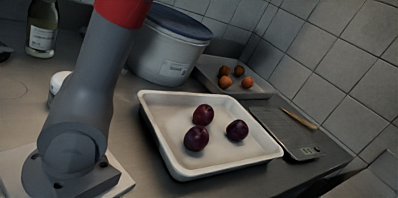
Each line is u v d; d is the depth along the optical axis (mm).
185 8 886
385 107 756
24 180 280
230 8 999
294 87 994
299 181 549
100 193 314
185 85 718
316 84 924
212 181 434
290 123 767
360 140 806
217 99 658
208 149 500
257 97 854
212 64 971
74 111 230
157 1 813
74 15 683
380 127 765
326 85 896
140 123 485
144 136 458
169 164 398
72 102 234
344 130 845
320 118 909
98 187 300
